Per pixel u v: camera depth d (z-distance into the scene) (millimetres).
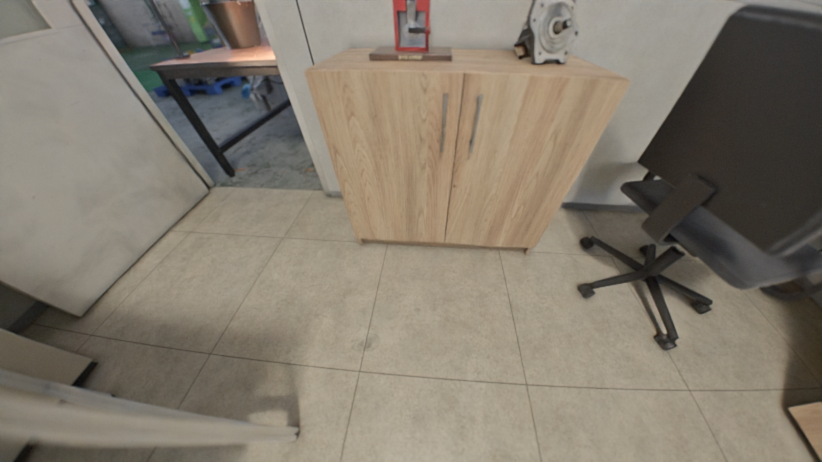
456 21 801
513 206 893
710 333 858
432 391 745
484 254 1149
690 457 607
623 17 745
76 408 209
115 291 988
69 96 825
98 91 917
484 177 805
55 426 195
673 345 788
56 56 770
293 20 827
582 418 687
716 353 804
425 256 1140
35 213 754
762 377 738
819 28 318
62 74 795
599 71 611
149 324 886
